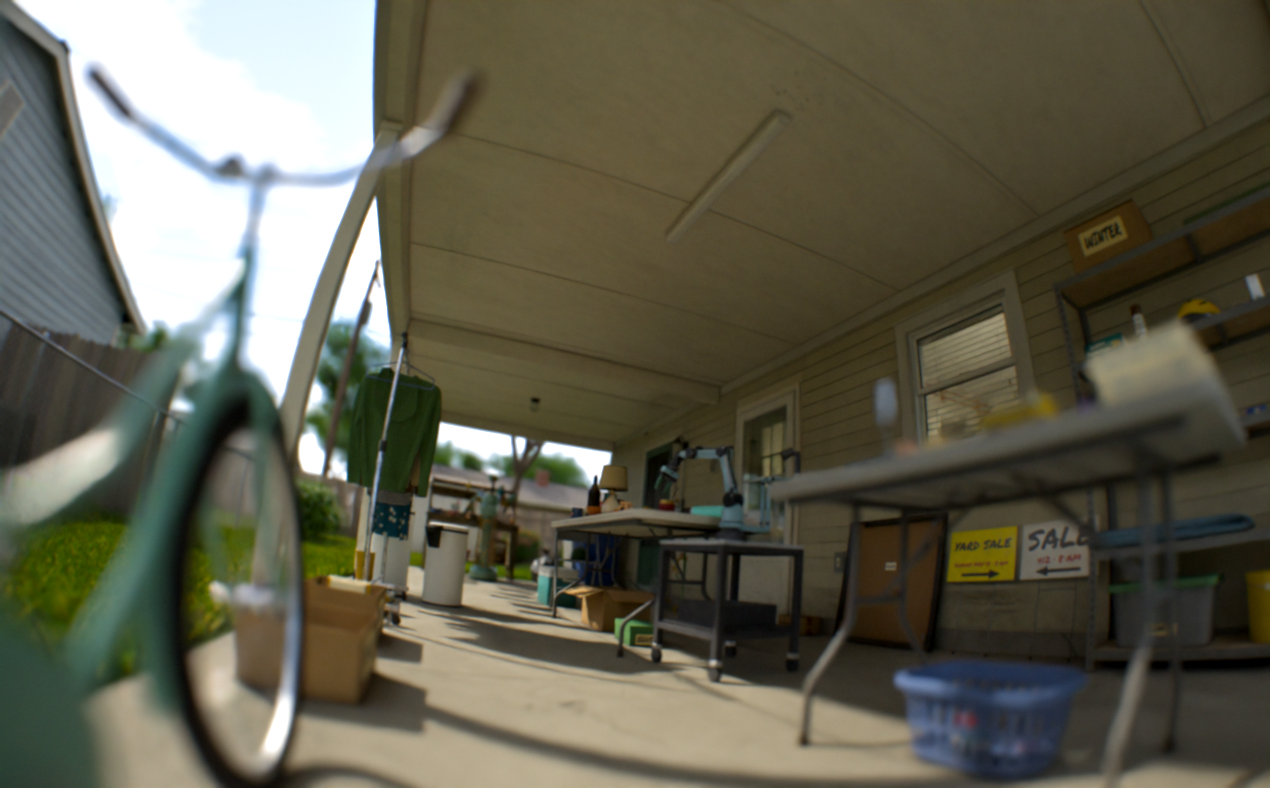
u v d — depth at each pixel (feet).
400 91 5.965
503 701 4.597
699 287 12.409
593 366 17.115
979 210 8.328
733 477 8.335
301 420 5.358
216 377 1.640
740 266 11.362
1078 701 3.952
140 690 2.123
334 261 5.814
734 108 7.027
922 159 7.427
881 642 9.487
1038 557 7.183
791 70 6.191
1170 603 2.318
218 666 3.223
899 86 6.104
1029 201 7.743
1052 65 4.950
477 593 15.584
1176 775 1.803
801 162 8.006
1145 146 5.594
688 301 13.126
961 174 7.551
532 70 6.432
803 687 6.147
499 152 8.156
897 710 4.771
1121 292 6.408
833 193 8.655
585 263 11.676
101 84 1.122
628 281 12.364
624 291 12.848
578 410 23.399
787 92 6.595
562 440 27.647
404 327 14.047
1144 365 1.994
